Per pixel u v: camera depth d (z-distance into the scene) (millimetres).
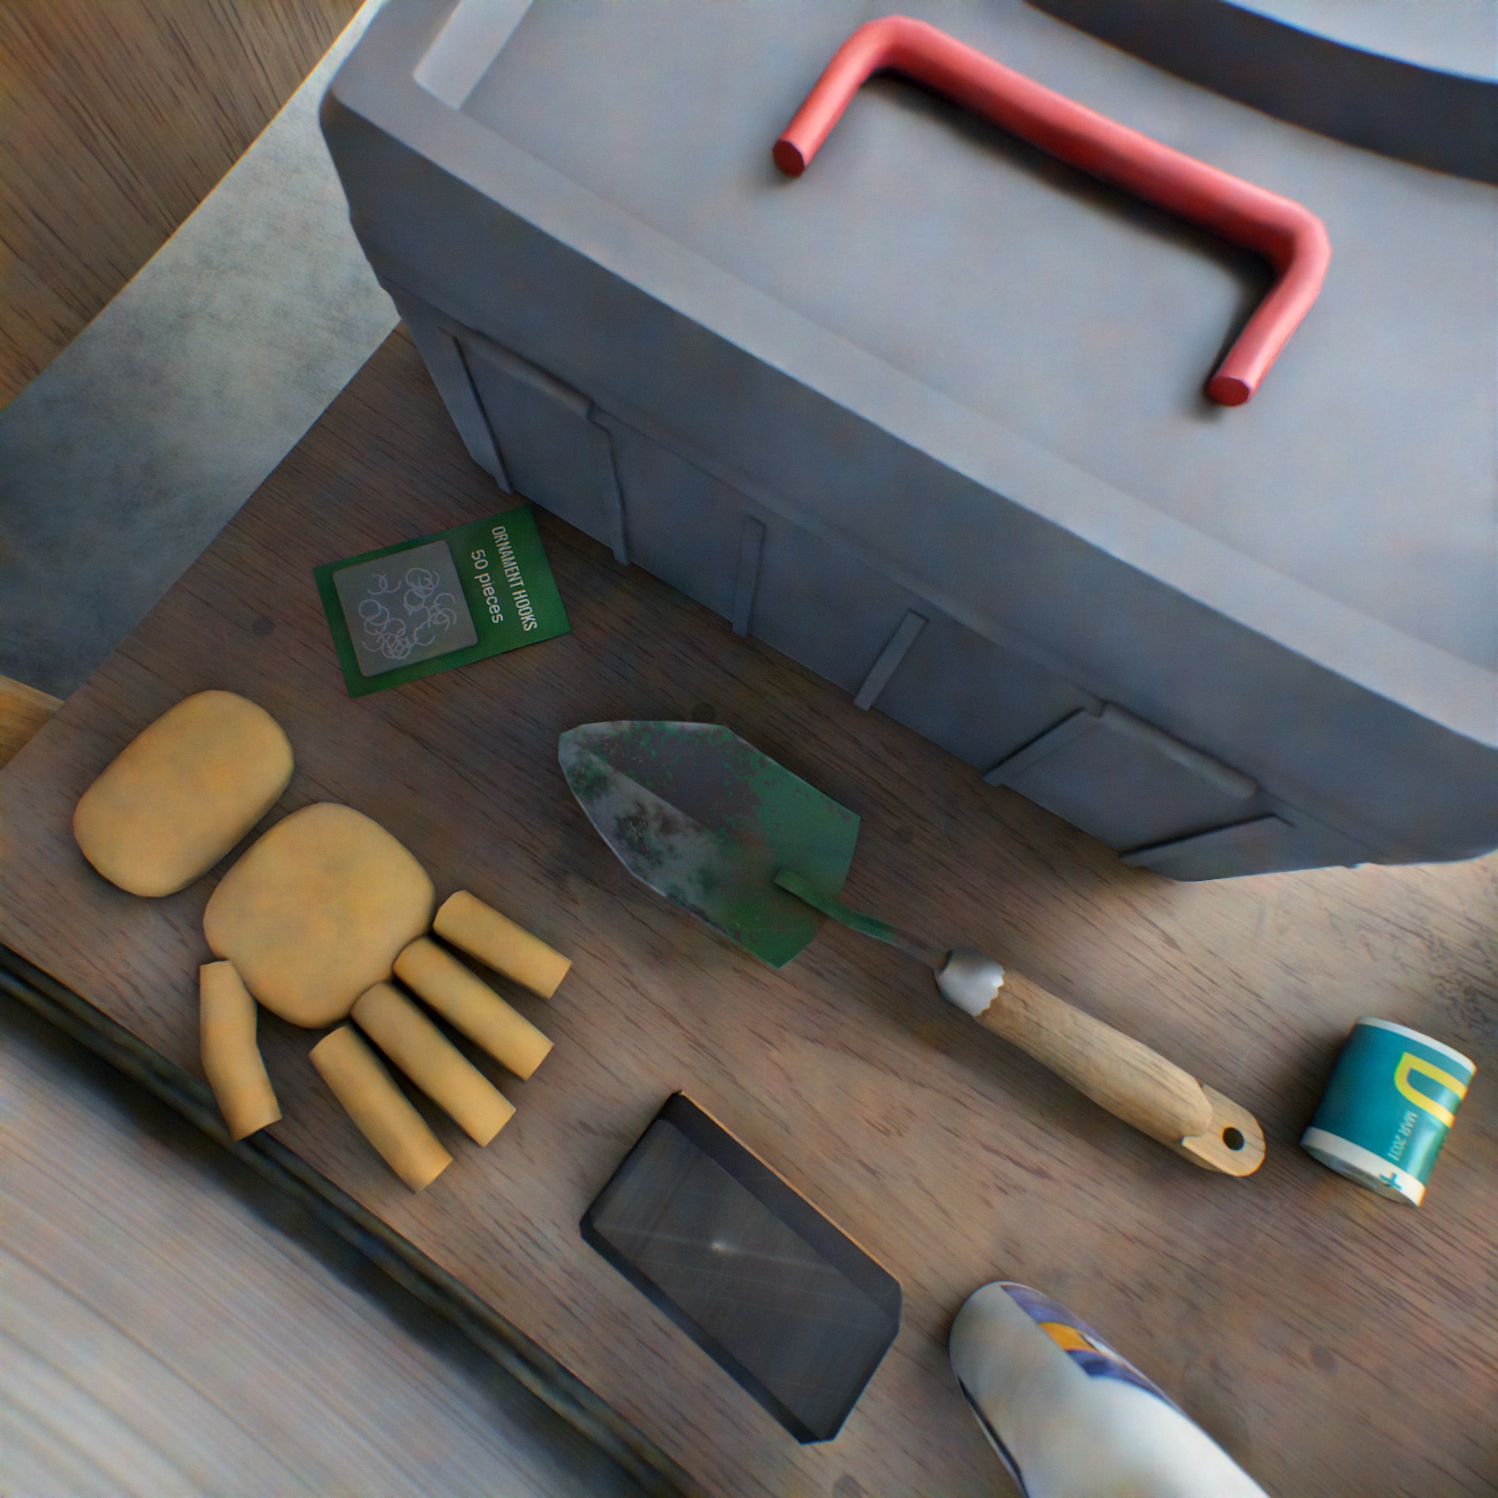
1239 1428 413
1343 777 295
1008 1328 373
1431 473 298
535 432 407
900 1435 409
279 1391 355
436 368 409
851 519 319
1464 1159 435
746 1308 389
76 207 395
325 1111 433
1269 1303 422
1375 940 453
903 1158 431
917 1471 407
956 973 417
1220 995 447
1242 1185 431
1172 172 306
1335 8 312
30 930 449
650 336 300
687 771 452
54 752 466
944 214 317
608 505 422
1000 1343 370
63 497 710
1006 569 296
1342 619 273
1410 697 269
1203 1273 423
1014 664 338
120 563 700
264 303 745
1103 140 308
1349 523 295
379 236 340
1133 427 301
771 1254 393
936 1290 420
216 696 456
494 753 468
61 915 450
